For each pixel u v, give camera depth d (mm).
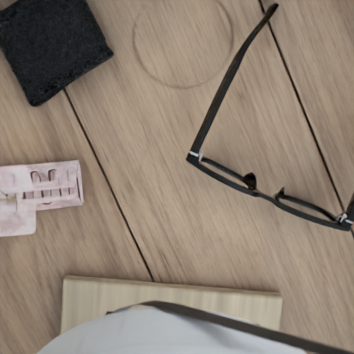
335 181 582
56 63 543
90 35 533
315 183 582
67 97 572
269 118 572
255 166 580
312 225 590
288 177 582
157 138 576
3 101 571
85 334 137
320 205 586
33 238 595
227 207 587
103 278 598
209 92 568
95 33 536
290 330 610
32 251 598
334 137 575
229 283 601
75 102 571
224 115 571
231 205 587
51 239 595
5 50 550
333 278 599
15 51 549
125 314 144
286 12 554
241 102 569
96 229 593
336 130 573
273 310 590
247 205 587
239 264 598
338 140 575
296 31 557
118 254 598
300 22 556
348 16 554
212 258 597
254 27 557
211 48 560
